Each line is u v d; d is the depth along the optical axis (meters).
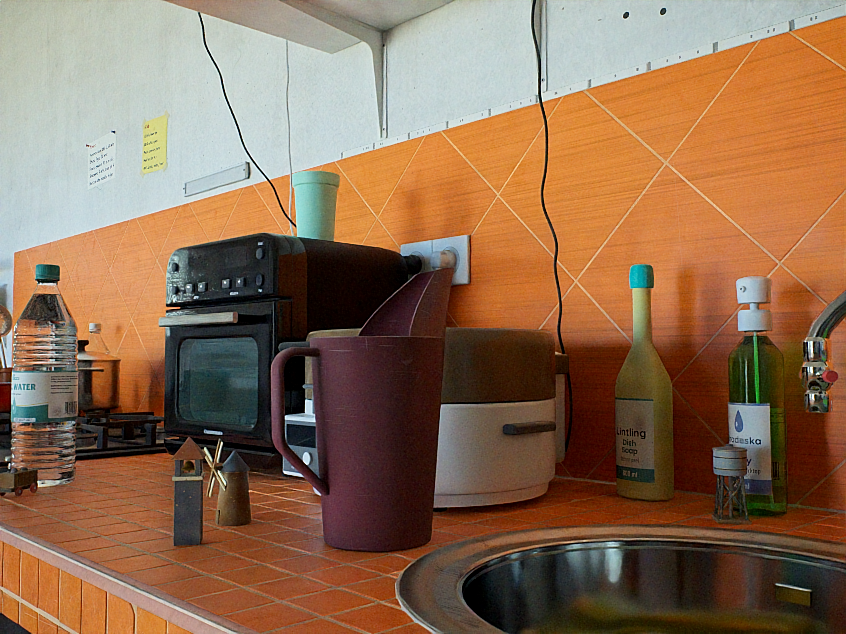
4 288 3.201
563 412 1.184
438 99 1.491
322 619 0.571
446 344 0.945
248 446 1.298
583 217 1.242
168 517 0.942
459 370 0.945
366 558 0.747
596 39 1.248
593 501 1.045
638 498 1.047
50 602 0.774
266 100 1.902
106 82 2.564
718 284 1.083
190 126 2.161
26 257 3.004
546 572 0.810
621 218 1.194
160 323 1.385
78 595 0.727
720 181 1.086
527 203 1.321
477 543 0.800
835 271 0.978
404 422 0.771
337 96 1.708
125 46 2.471
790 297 1.015
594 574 0.831
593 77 1.249
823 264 0.989
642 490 1.042
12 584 0.851
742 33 1.082
